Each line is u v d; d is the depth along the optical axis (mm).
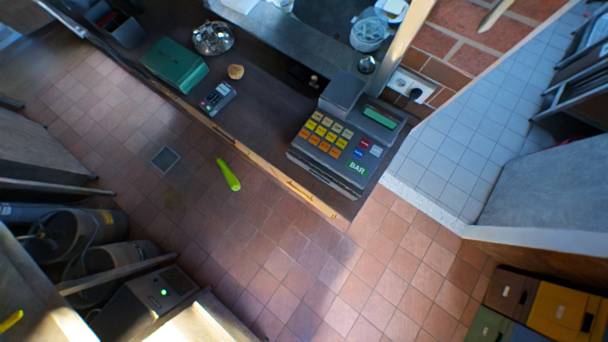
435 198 1637
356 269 1508
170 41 921
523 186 1369
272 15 968
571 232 950
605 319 894
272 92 927
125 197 1726
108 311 1073
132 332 1042
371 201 1647
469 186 1654
